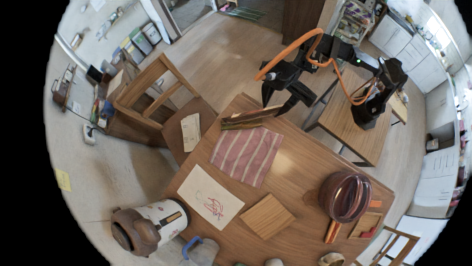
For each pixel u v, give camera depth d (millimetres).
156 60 473
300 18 1141
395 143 1093
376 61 266
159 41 1760
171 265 134
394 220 663
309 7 974
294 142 470
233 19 1892
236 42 1658
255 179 421
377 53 1659
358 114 604
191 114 819
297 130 510
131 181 376
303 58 231
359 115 596
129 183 352
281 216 356
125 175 366
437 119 822
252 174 428
